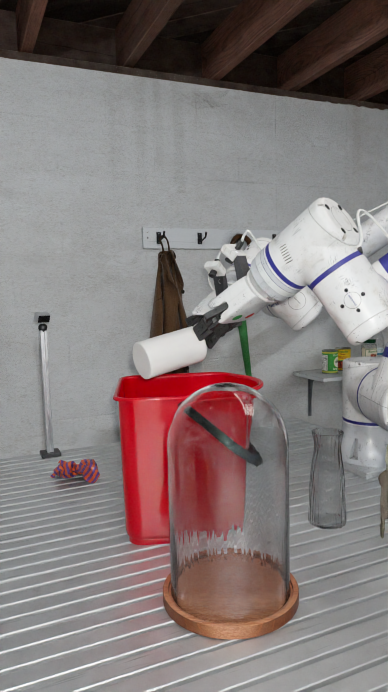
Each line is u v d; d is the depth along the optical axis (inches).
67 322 87.07
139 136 89.08
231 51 86.86
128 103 87.85
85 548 42.65
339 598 34.82
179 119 91.62
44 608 34.63
